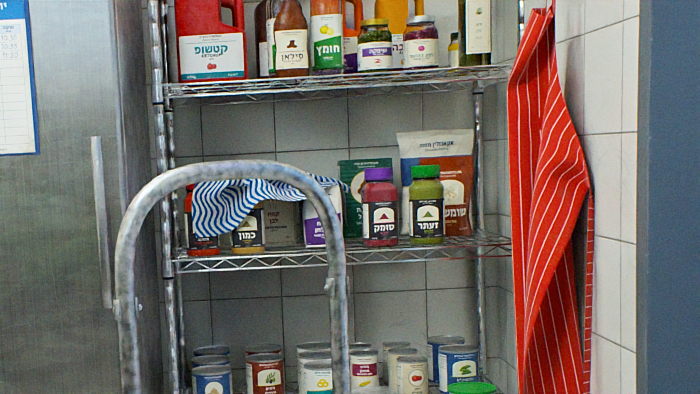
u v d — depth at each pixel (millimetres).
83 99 2034
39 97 2036
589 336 2072
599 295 2045
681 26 1749
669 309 1812
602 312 2033
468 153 2668
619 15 1886
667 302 1810
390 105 2757
